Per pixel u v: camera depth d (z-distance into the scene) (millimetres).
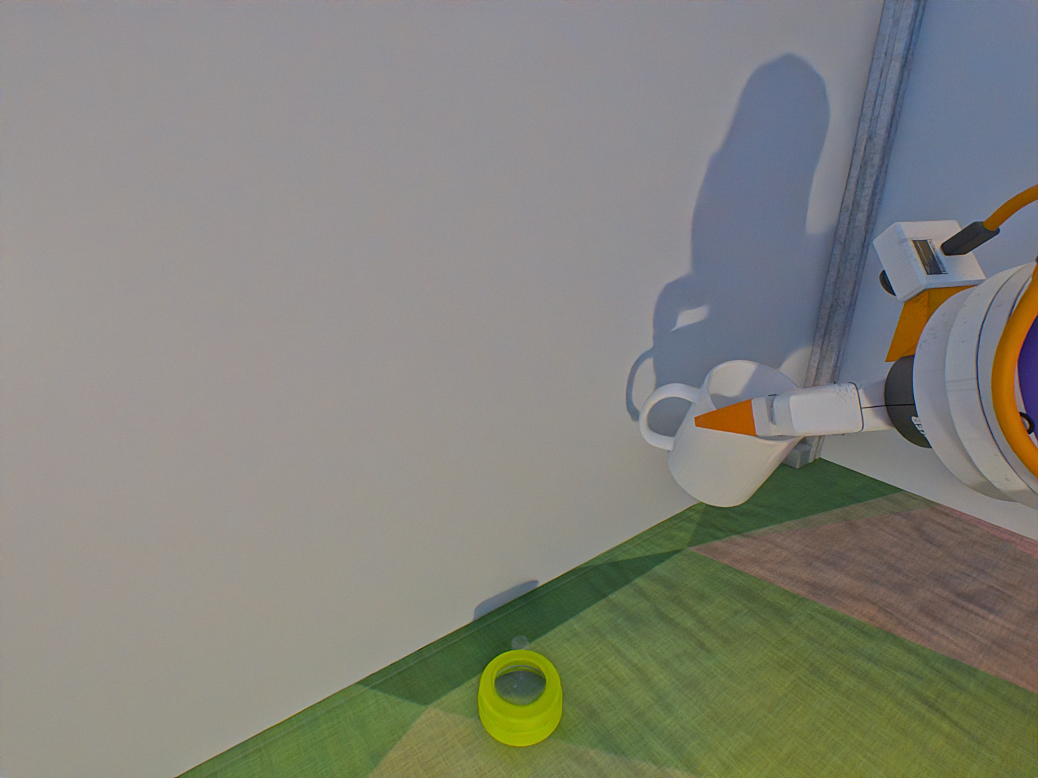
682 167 444
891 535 571
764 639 440
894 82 554
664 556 540
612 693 393
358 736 362
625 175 409
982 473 200
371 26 275
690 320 514
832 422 255
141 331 256
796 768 342
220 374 282
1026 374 170
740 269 539
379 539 375
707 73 429
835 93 545
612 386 475
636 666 415
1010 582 503
